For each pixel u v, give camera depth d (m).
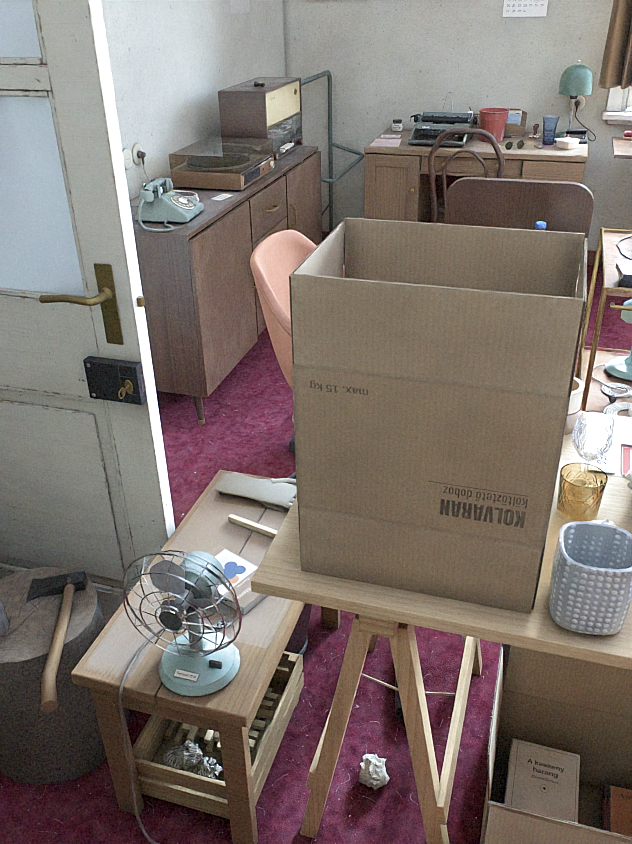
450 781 1.523
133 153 3.135
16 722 1.669
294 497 1.905
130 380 1.584
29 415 1.759
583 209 2.911
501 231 1.142
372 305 0.974
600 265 4.685
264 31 4.282
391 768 1.776
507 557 1.105
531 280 1.164
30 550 1.999
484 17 4.227
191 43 3.495
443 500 1.089
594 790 1.714
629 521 1.330
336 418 1.076
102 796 1.731
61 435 1.760
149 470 1.725
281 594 1.215
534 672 1.610
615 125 4.296
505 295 0.916
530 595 1.127
